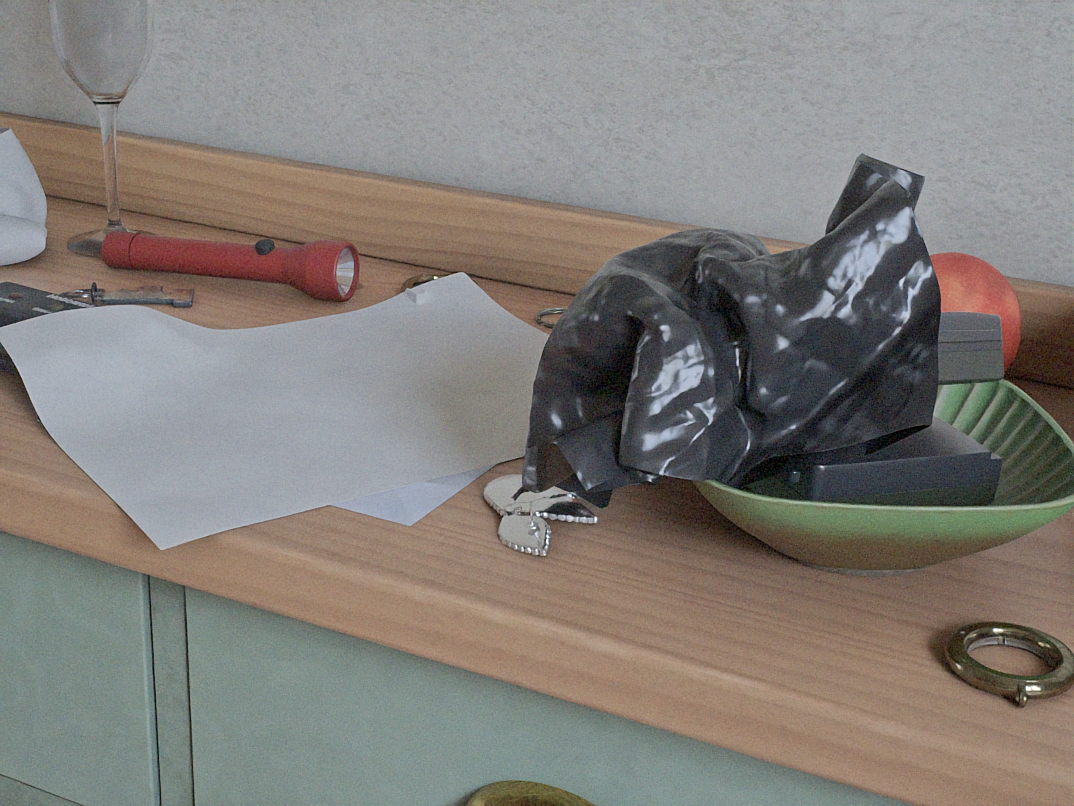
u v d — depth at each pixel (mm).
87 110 1098
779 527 588
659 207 929
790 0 858
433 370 823
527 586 612
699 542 653
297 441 730
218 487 682
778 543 608
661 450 581
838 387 601
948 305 773
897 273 590
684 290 624
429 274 956
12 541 755
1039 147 824
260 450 719
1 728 802
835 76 860
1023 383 842
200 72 1045
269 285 947
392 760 690
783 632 587
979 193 845
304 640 691
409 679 672
